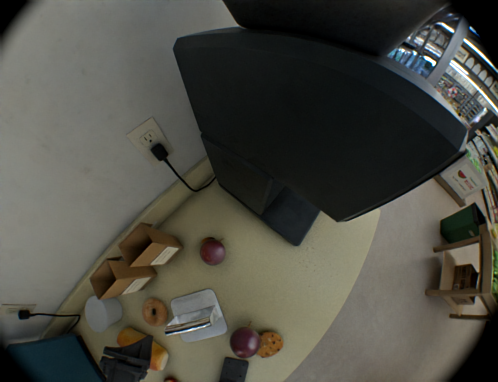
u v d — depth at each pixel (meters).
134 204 0.335
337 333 0.784
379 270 0.984
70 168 0.164
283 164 0.170
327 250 0.379
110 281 0.265
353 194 0.120
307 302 0.315
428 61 3.434
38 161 0.111
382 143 0.071
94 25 0.076
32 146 0.094
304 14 0.067
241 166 0.259
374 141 0.075
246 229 0.429
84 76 0.113
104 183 0.237
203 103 0.190
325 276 0.343
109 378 0.087
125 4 0.082
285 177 0.187
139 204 0.350
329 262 0.361
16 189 0.087
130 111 0.205
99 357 0.206
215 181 0.519
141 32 0.129
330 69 0.064
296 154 0.142
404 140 0.058
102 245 0.302
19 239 0.101
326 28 0.068
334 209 0.157
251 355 0.207
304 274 0.353
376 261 1.031
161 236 0.321
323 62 0.065
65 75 0.090
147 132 0.253
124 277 0.243
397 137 0.060
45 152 0.116
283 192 0.449
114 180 0.254
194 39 0.113
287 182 0.192
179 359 0.247
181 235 0.428
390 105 0.053
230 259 0.388
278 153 0.162
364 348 0.652
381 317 0.761
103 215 0.268
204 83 0.154
